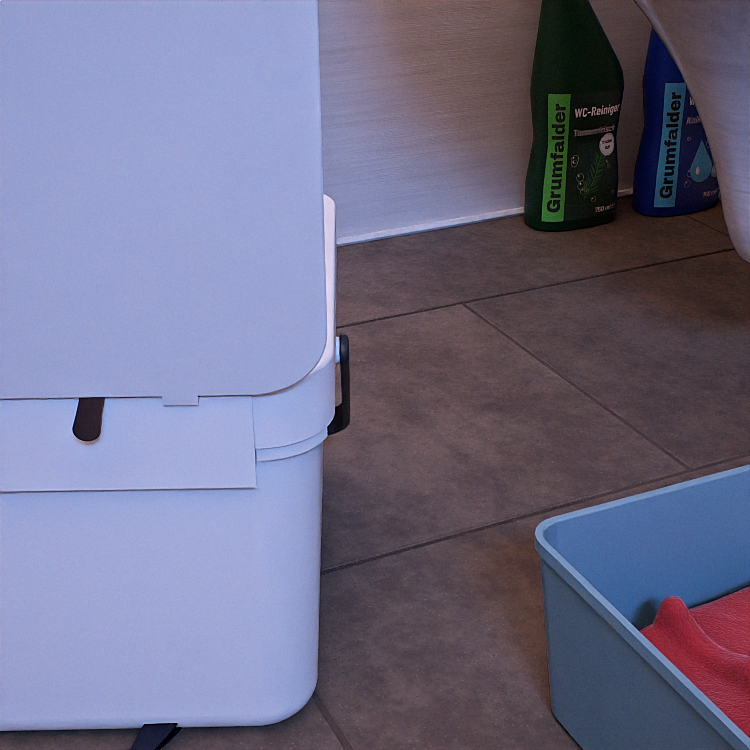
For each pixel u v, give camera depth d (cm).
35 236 45.8
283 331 48.9
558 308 105.0
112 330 48.6
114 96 42.3
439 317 103.5
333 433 78.4
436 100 117.0
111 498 54.0
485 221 123.9
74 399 51.2
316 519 57.1
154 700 58.9
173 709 59.1
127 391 50.6
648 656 50.2
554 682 59.7
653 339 99.6
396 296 107.4
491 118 120.3
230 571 55.8
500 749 59.3
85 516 54.4
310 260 46.8
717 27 70.7
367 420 88.0
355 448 84.5
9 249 46.1
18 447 52.1
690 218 124.5
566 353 97.4
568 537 58.9
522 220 124.2
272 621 57.2
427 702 62.3
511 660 65.1
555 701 60.2
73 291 47.4
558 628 57.7
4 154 43.6
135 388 50.5
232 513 54.5
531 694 62.7
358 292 108.2
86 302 47.8
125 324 48.5
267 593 56.5
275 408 52.0
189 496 54.1
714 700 54.9
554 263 114.0
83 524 54.6
